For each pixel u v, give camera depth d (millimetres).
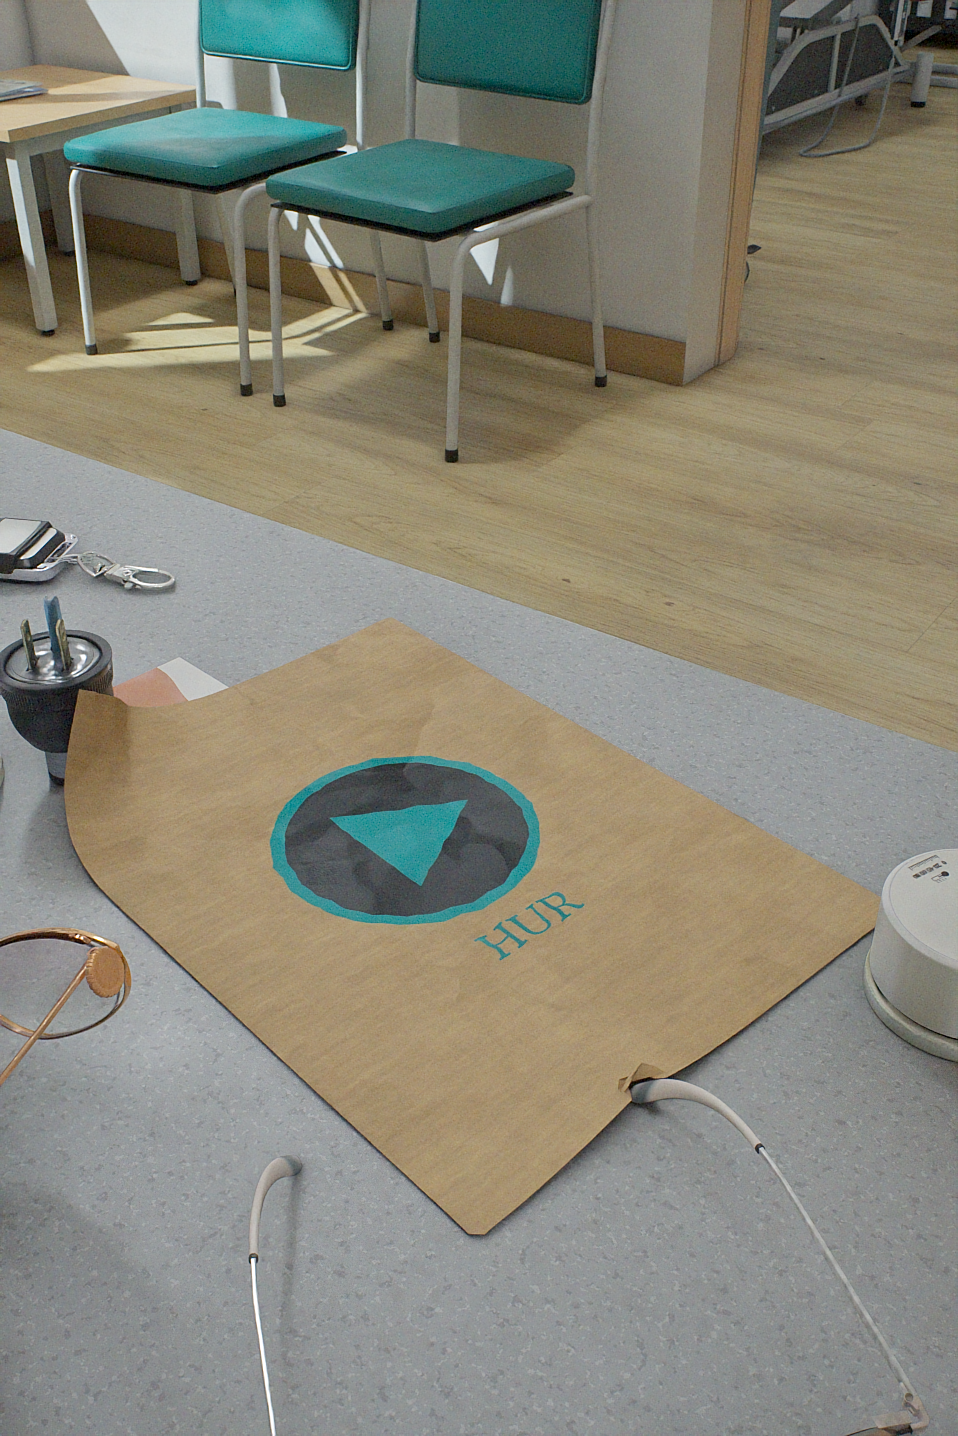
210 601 665
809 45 4527
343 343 3164
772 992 449
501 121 2906
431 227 2404
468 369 3022
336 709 585
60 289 3507
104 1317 358
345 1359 348
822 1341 351
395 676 606
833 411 2811
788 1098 415
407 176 2587
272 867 502
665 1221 381
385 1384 343
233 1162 398
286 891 491
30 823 526
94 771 522
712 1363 347
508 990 451
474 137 2960
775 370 3003
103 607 661
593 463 2611
